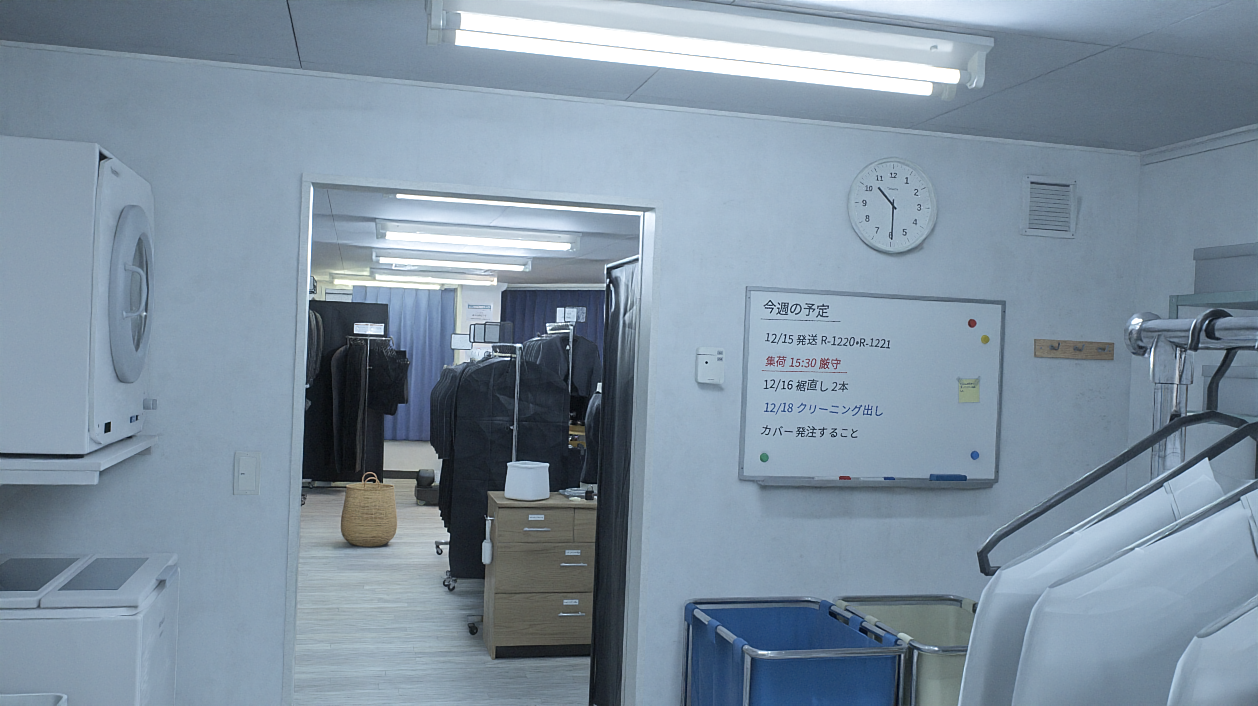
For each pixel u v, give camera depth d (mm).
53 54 3026
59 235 2412
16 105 3005
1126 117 3352
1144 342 929
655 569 3467
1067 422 3819
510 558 5759
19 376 2397
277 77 3169
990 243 3736
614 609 4453
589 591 5865
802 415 3567
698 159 3480
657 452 3462
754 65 2615
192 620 3136
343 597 7036
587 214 6237
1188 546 684
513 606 5767
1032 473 3789
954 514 3719
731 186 3508
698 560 3501
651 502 3460
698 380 3458
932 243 3683
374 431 12376
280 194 3176
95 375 2442
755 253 3531
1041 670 668
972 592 3740
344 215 6771
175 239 3109
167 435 3112
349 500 8804
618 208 3497
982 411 3725
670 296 3465
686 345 3480
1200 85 2950
